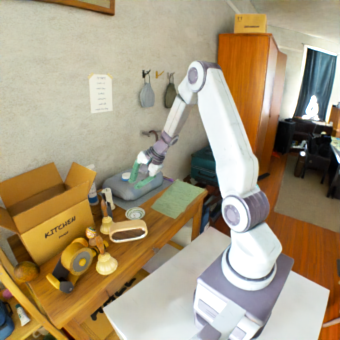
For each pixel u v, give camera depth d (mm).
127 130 1224
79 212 717
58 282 479
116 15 868
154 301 513
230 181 360
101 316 889
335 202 2322
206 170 1653
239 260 343
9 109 609
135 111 1235
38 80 675
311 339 377
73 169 837
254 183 358
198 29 1543
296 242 1694
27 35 564
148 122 1374
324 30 2936
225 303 336
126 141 1244
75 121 895
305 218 2026
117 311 473
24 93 642
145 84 1186
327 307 1054
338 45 3471
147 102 1228
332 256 1485
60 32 672
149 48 1155
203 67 353
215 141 378
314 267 1401
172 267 632
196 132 2054
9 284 470
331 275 1300
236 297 329
